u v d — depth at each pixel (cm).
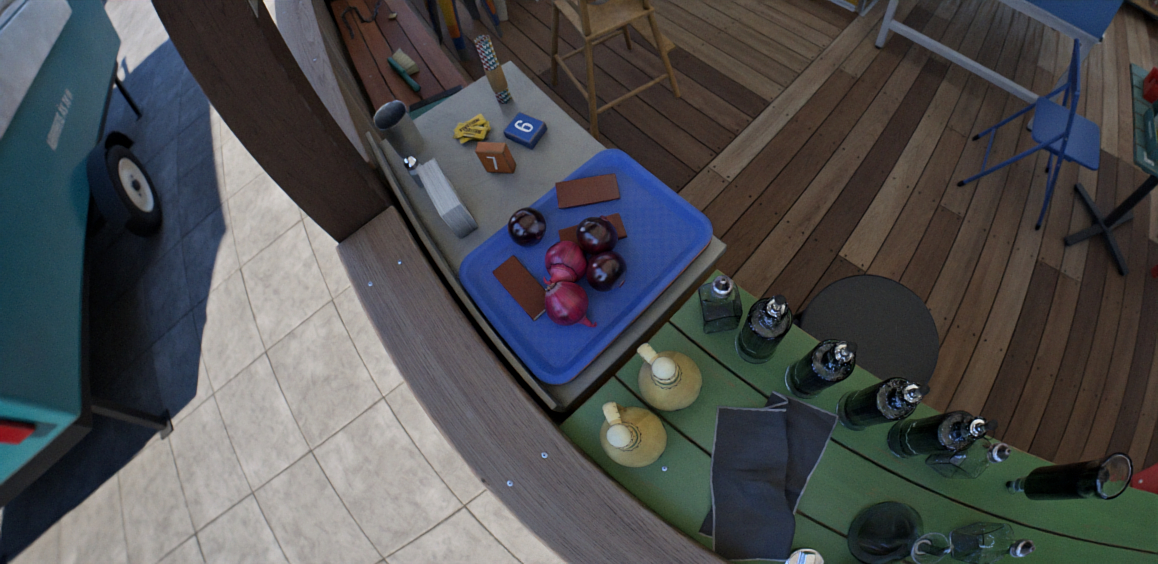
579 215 81.5
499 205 82.3
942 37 288.1
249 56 38.1
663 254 77.4
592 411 51.8
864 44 275.5
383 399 96.2
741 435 51.0
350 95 116.5
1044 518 33.6
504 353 56.2
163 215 98.6
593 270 66.9
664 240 79.6
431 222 76.1
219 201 126.3
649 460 41.8
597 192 84.0
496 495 34.9
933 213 185.7
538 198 85.0
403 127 82.0
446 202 70.6
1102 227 169.7
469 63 233.4
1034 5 195.0
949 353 135.8
